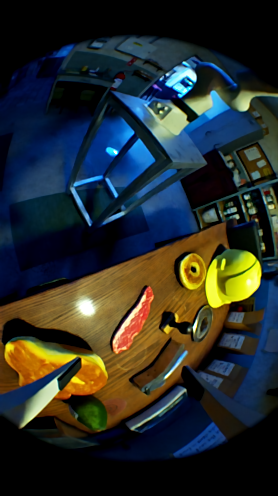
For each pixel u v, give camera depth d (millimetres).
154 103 302
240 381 205
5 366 78
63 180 1022
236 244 548
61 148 1018
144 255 268
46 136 910
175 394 217
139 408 183
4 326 107
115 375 185
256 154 1126
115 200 603
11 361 73
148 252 278
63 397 90
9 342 82
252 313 405
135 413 171
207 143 1477
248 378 242
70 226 1022
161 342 259
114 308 215
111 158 1359
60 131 1007
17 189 769
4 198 696
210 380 254
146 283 260
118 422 135
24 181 806
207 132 1374
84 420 65
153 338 249
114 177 1342
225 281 364
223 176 1471
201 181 1779
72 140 1094
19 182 777
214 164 1502
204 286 385
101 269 226
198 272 324
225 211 1693
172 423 161
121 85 975
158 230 1577
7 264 690
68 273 965
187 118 311
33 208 852
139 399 193
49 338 145
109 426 116
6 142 621
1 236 678
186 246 353
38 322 142
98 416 80
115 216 1115
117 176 1367
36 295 151
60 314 165
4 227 698
